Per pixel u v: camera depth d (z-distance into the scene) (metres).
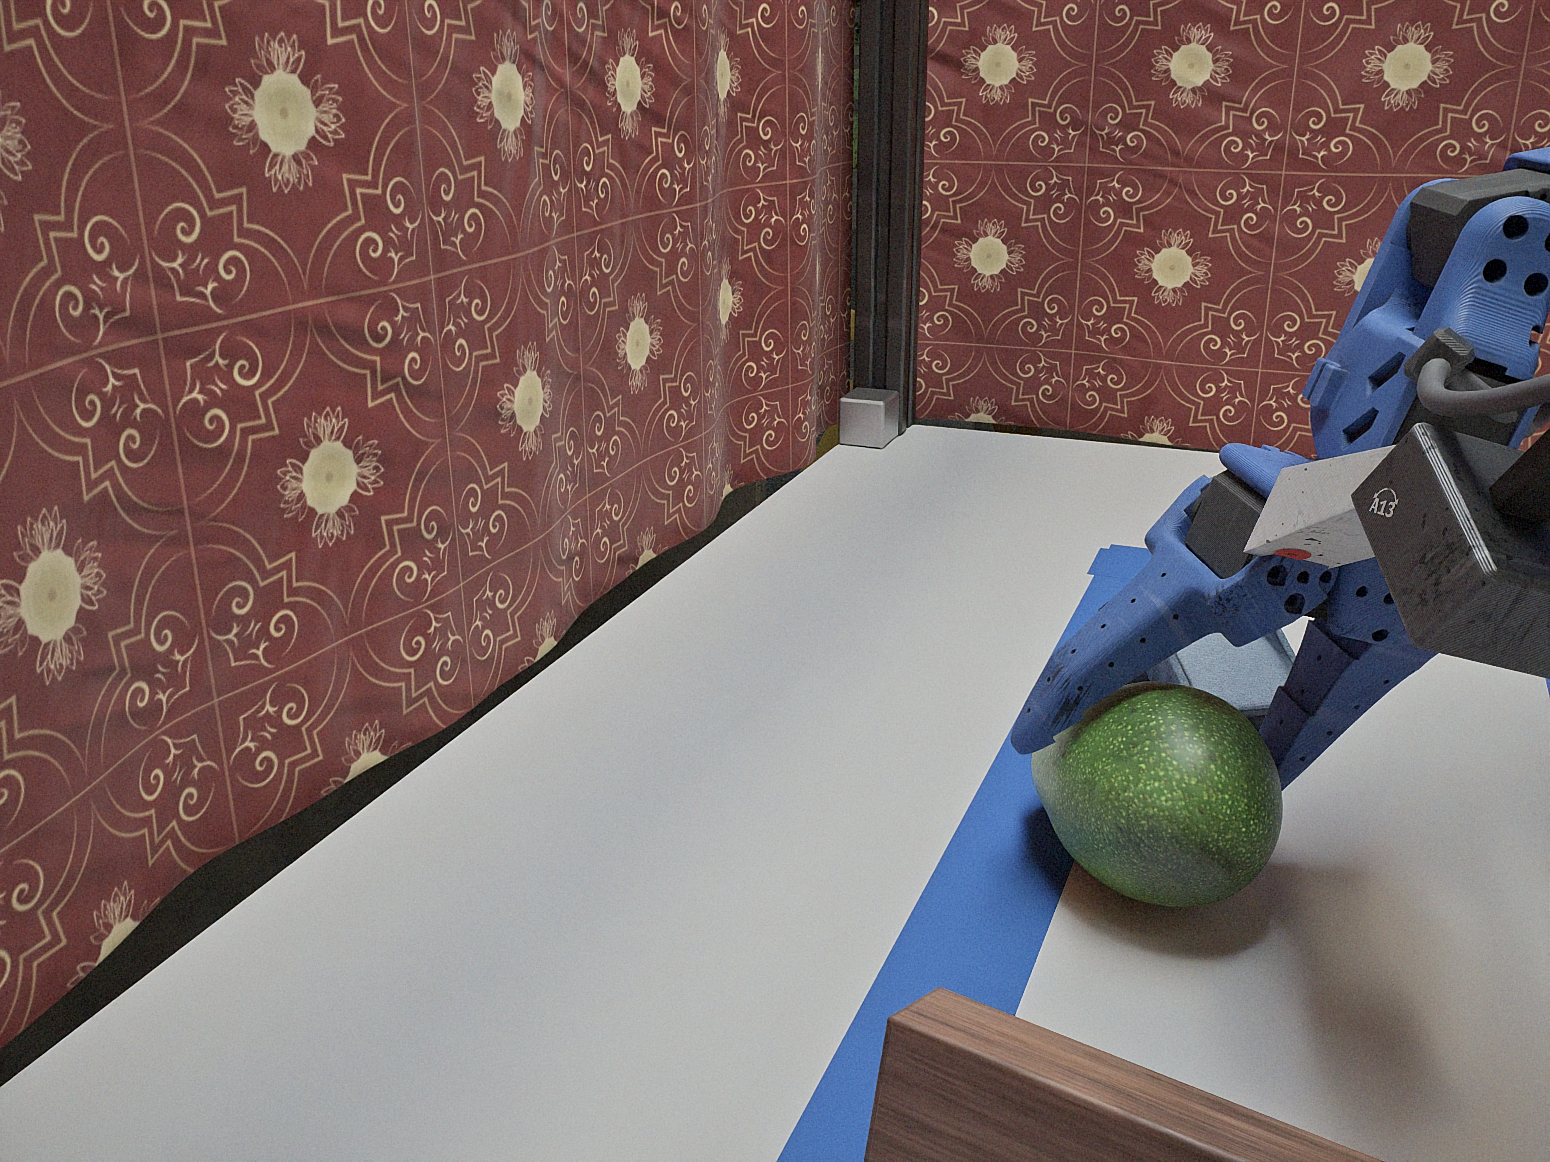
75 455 0.349
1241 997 0.355
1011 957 0.371
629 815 0.439
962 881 0.404
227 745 0.415
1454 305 0.326
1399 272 0.368
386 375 0.443
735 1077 0.330
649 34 0.581
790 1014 0.350
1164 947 0.375
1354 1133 0.312
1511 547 0.267
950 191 0.826
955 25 0.794
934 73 0.805
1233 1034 0.342
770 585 0.618
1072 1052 0.247
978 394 0.862
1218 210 0.767
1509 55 0.702
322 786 0.450
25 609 0.335
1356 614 0.359
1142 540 0.668
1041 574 0.628
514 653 0.531
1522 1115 0.317
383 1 0.418
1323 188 0.744
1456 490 0.274
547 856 0.418
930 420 2.735
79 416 0.350
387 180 0.430
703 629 0.573
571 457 0.564
